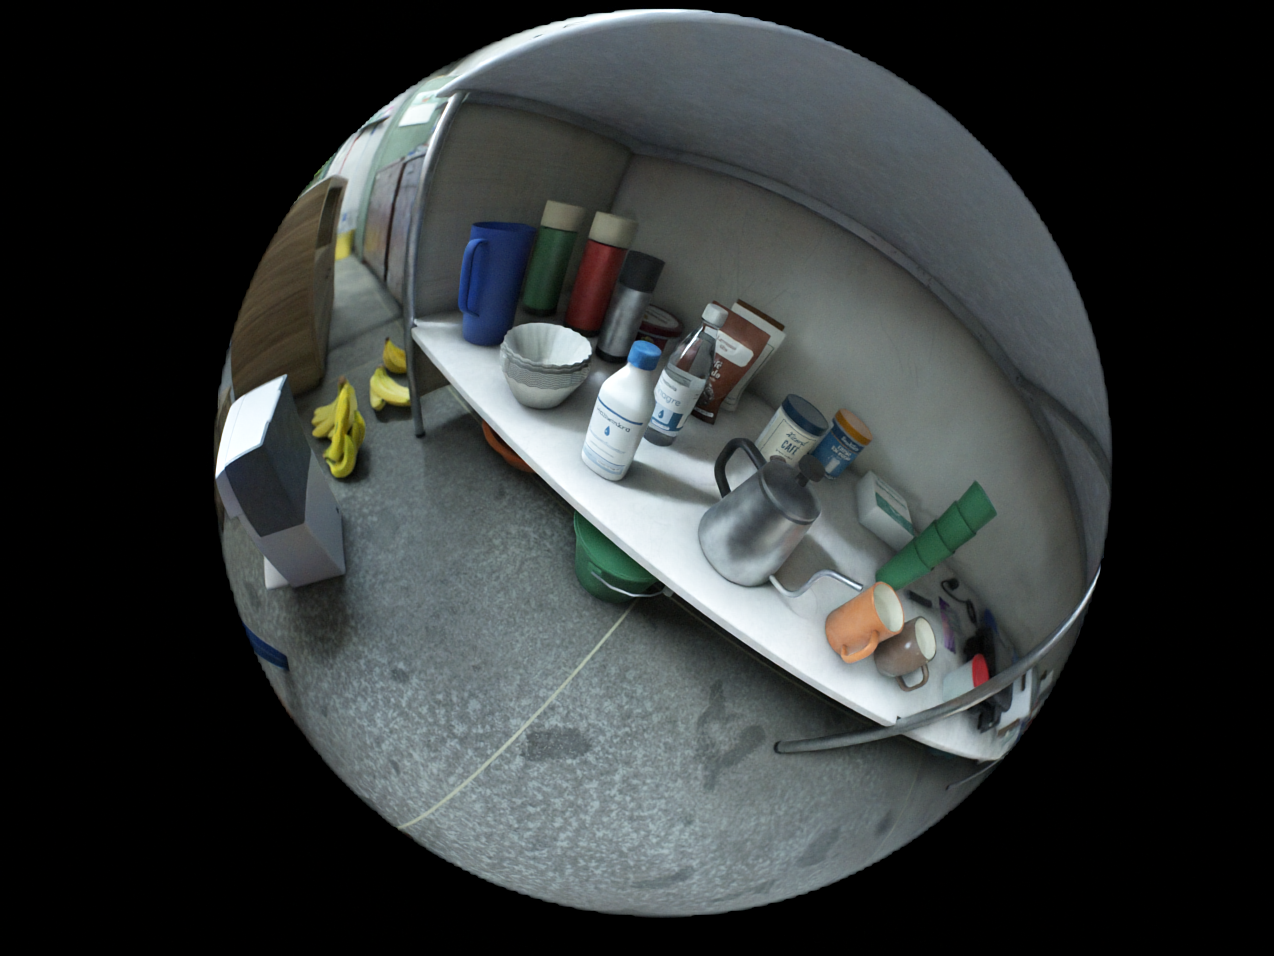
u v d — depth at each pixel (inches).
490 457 29.90
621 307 22.40
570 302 25.59
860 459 29.38
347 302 36.79
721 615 13.72
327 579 13.87
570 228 22.17
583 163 21.84
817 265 23.35
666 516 16.77
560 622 21.99
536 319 27.05
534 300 26.25
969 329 17.15
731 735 19.25
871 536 23.29
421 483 24.34
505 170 16.69
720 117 10.76
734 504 14.76
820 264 23.15
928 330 20.16
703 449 22.19
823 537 20.60
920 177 5.90
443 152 10.78
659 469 19.08
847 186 12.59
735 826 12.47
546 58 4.26
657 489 17.88
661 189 26.35
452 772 10.03
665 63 5.32
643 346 12.82
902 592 19.73
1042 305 4.58
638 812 12.59
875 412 26.56
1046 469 15.13
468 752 11.88
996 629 20.58
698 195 25.07
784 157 13.46
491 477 28.39
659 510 16.87
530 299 26.22
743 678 23.52
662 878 7.21
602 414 14.65
